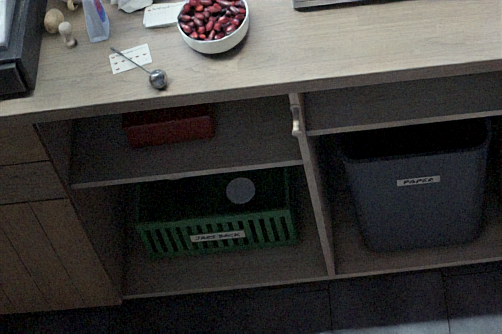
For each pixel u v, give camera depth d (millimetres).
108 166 2619
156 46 2407
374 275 3105
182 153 2637
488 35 2401
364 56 2375
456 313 3052
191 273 3014
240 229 2971
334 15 2445
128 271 3019
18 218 2619
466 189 2835
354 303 3076
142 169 2612
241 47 2399
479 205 2923
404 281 3113
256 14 2453
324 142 3195
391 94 2597
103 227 2863
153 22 2428
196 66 2371
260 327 3036
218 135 2666
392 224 2927
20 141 2400
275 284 3008
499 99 2581
